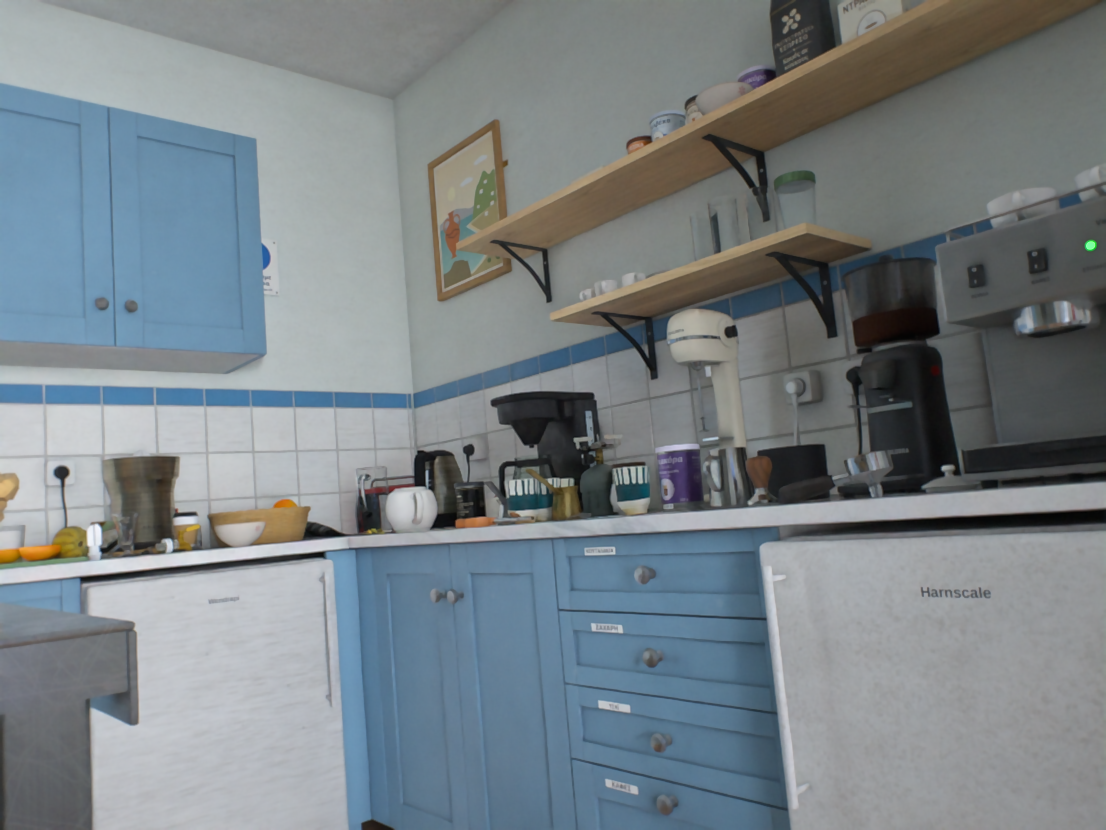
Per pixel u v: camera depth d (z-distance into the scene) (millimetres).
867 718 1179
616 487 1835
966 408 1701
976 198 1696
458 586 2022
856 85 1760
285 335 2982
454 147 3045
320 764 2198
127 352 2393
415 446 3256
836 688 1215
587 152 2551
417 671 2170
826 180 1948
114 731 1909
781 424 2022
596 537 1668
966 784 1077
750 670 1402
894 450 1570
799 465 1653
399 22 2894
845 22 1793
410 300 3302
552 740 1762
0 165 2201
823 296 1937
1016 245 1179
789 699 1273
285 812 2124
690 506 1746
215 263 2527
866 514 1198
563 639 1739
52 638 361
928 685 1115
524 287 2773
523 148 2782
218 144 2576
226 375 2828
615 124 2463
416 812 2155
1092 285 1109
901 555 1144
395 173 3374
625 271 2428
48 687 359
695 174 2167
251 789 2080
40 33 2609
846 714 1203
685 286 2029
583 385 2543
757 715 1382
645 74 2375
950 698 1093
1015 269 1180
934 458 1534
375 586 2319
